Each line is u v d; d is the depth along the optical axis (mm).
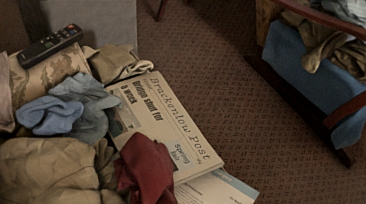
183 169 603
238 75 1498
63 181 507
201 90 1420
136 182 510
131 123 655
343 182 1175
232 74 1498
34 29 1030
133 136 564
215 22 1737
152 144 565
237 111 1364
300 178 1180
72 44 714
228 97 1408
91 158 553
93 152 563
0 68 634
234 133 1292
